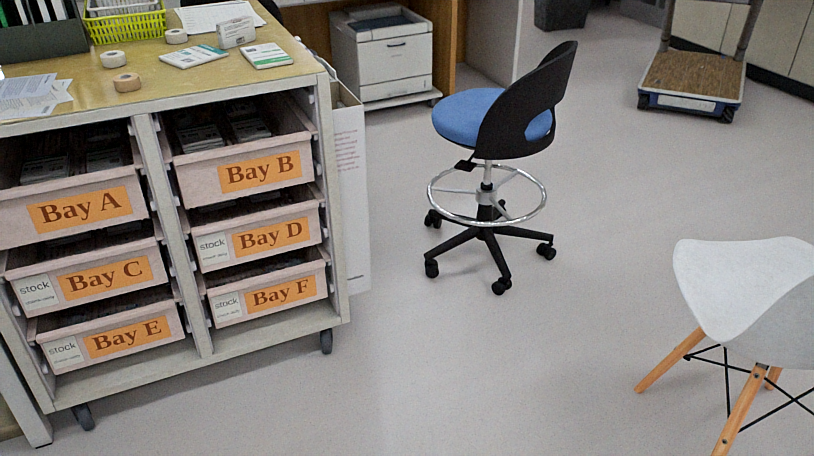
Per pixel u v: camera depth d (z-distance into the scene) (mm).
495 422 1704
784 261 1522
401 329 2016
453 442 1653
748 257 1536
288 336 1796
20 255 1538
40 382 1543
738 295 1445
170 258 1597
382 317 2065
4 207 1315
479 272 2256
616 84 3748
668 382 1811
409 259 2329
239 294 1677
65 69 1464
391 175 2866
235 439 1674
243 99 2132
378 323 2042
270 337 1775
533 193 2710
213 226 1523
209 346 1699
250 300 1701
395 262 2315
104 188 1380
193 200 1482
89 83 1384
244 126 1816
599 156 2984
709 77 3426
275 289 1717
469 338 1976
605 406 1743
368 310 2095
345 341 1975
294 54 1524
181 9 1877
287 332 1791
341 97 1773
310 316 1846
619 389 1793
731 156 2960
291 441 1665
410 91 3421
